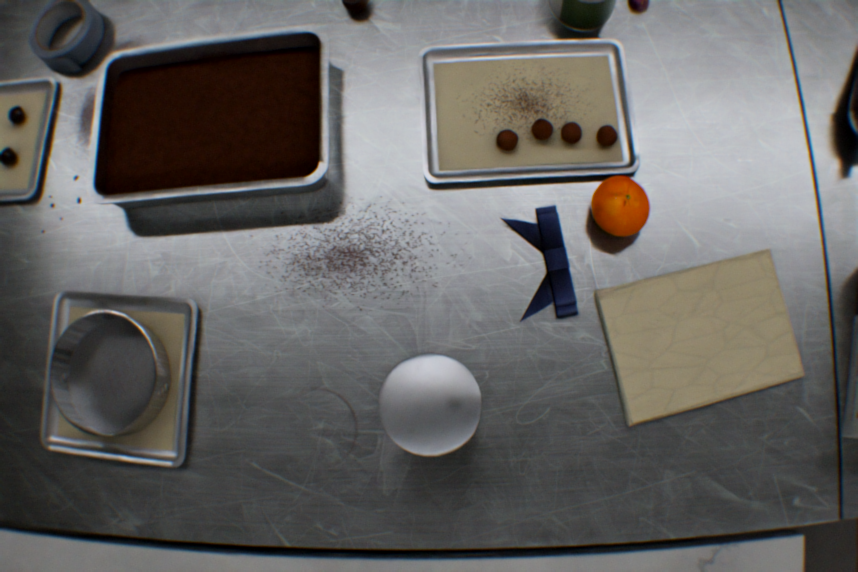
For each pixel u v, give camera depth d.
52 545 0.891
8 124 1.017
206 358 0.933
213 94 0.974
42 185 0.996
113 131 0.971
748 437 0.878
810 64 0.975
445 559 0.871
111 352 0.933
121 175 0.957
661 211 0.942
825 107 0.961
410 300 0.935
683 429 0.885
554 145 0.962
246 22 1.029
